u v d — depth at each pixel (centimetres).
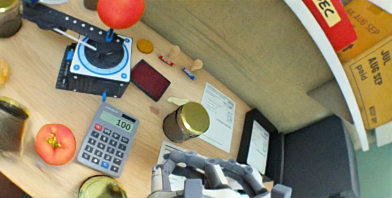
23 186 20.1
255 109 64.9
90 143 31.2
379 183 45.0
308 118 65.2
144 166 37.3
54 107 30.6
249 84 63.4
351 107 24.9
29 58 29.9
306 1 17.3
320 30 18.7
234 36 51.3
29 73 29.0
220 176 16.9
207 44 56.7
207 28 52.2
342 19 16.5
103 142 33.0
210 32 53.0
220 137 54.2
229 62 59.2
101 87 33.7
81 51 31.2
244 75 61.2
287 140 72.3
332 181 41.9
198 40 56.6
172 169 21.5
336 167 43.7
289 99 61.8
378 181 46.1
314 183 47.9
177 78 54.6
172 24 54.7
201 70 62.9
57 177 25.4
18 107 20.4
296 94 58.8
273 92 62.2
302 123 68.6
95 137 32.3
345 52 24.1
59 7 39.3
